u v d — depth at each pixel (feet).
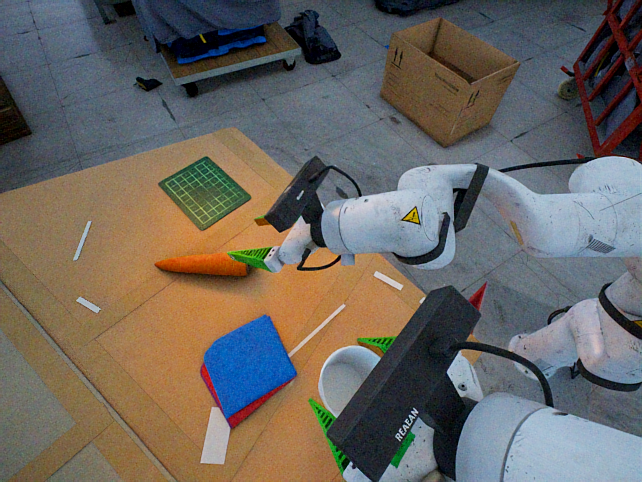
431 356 0.677
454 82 5.565
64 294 2.632
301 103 7.091
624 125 4.999
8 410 2.168
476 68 6.454
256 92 7.260
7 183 5.650
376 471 0.580
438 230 1.374
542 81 7.811
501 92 6.161
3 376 2.279
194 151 3.556
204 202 3.168
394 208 1.220
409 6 9.340
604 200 1.340
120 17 8.925
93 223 3.011
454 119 5.917
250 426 2.167
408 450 0.748
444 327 0.706
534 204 1.348
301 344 2.464
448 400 0.687
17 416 2.151
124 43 8.210
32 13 8.909
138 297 2.631
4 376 2.279
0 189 5.575
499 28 9.188
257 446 2.112
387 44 8.543
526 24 9.363
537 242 1.378
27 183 5.663
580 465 0.477
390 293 2.716
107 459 2.037
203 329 2.511
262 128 6.612
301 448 2.113
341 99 7.208
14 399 2.204
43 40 8.181
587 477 0.461
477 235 5.334
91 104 6.873
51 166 5.893
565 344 2.486
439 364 0.676
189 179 3.322
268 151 6.257
